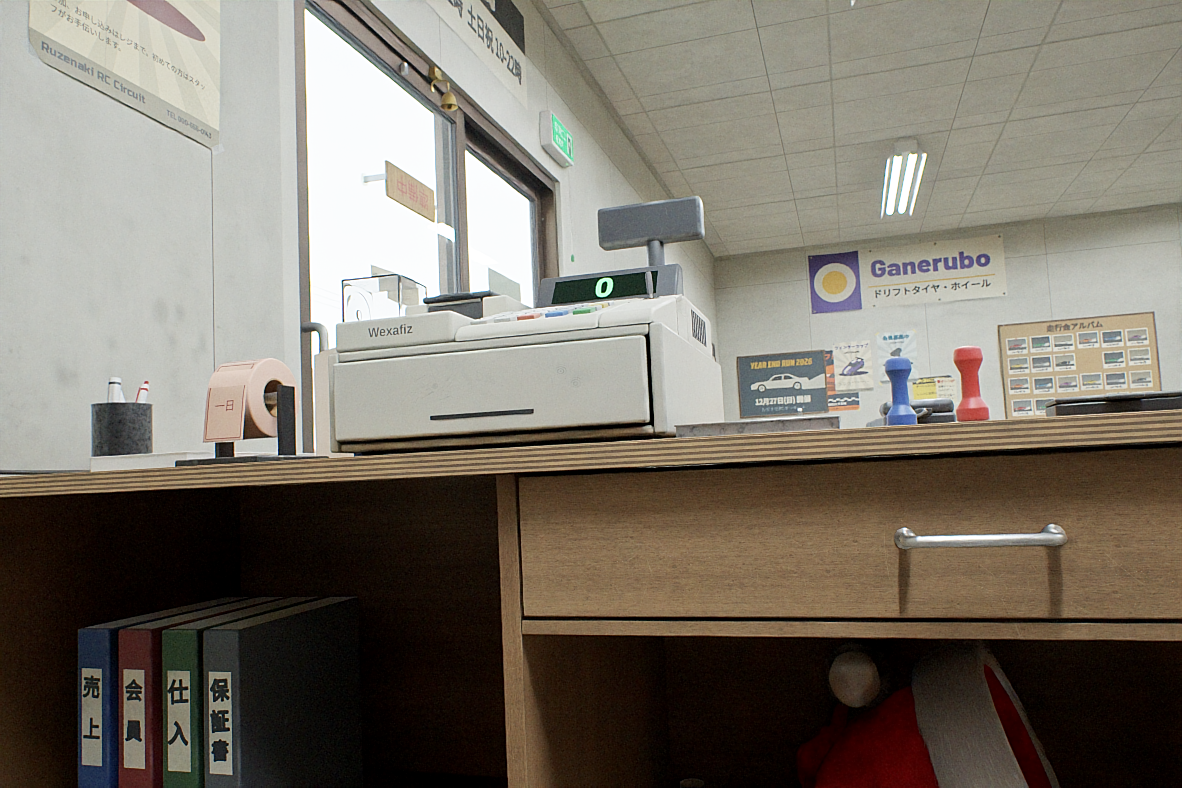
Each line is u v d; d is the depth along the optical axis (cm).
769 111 438.1
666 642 123.6
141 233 132.2
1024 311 666.1
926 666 90.7
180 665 95.9
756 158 504.5
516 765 71.5
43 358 114.6
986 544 59.0
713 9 337.6
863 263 702.1
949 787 81.0
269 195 162.9
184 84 142.9
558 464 69.6
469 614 132.8
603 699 93.3
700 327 97.1
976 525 62.3
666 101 420.3
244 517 145.8
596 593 70.2
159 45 138.1
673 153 490.4
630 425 79.3
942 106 442.1
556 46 345.7
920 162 495.0
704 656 121.9
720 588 67.4
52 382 115.6
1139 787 105.6
